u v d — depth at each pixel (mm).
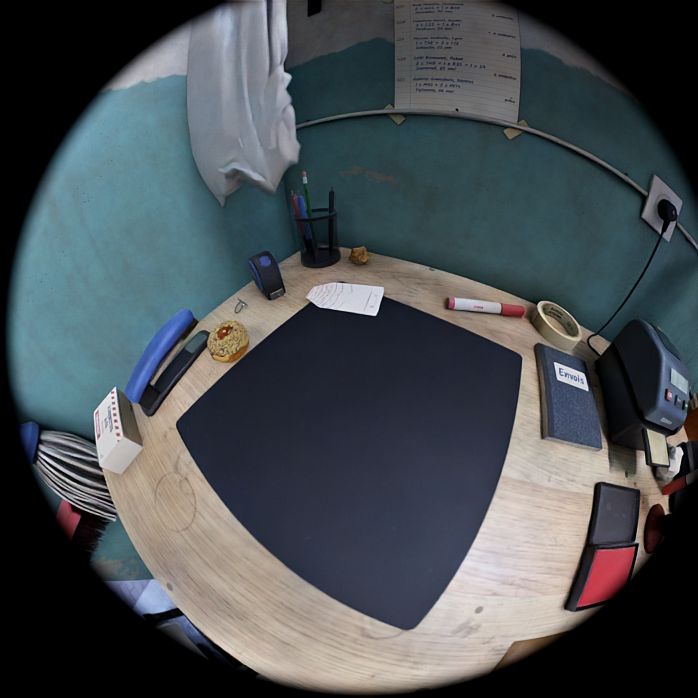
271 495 123
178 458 131
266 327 261
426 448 153
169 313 271
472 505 115
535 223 228
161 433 145
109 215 112
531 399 180
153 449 129
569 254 220
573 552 54
